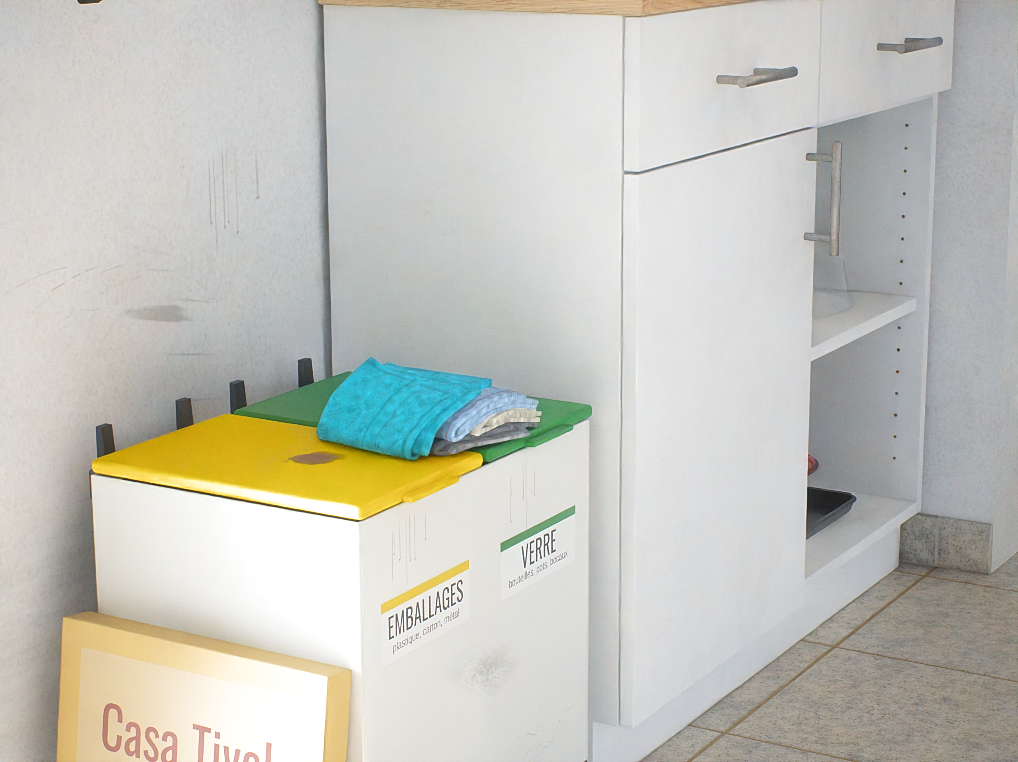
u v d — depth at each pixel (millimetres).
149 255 2189
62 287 2085
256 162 2323
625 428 2285
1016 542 3232
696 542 2441
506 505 2126
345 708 1940
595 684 2370
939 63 2934
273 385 2396
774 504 2622
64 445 2113
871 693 2697
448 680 2069
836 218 2575
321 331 2462
